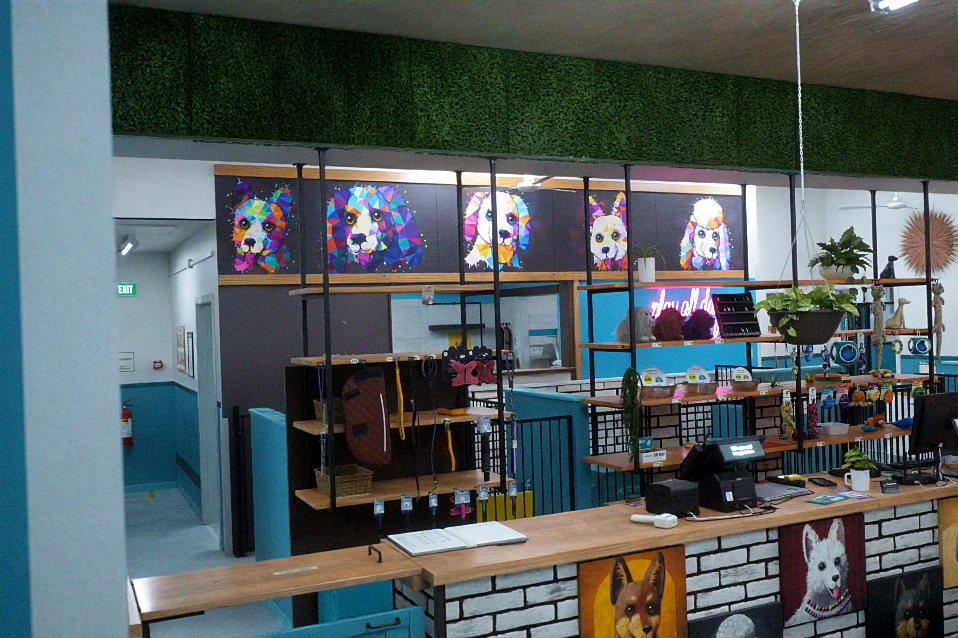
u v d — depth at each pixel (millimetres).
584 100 5222
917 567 4246
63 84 1208
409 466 5327
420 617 3190
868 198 10906
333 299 7433
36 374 1189
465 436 5436
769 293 11096
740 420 8748
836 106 6112
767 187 11109
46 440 1194
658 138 5453
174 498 9417
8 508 1173
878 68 5703
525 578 3321
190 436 8836
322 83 4537
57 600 1197
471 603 3224
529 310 13433
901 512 4203
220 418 7116
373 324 7583
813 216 11443
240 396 7092
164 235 8164
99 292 1224
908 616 4179
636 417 5317
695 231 9090
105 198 1229
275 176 7207
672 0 4326
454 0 4229
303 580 3091
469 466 5430
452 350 4894
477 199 8019
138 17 4164
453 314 11515
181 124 4235
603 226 8604
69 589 1203
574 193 8465
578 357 8447
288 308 7268
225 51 4349
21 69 1186
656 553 3554
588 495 5890
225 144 4395
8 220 1177
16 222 1181
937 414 4579
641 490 6128
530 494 5843
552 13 4457
